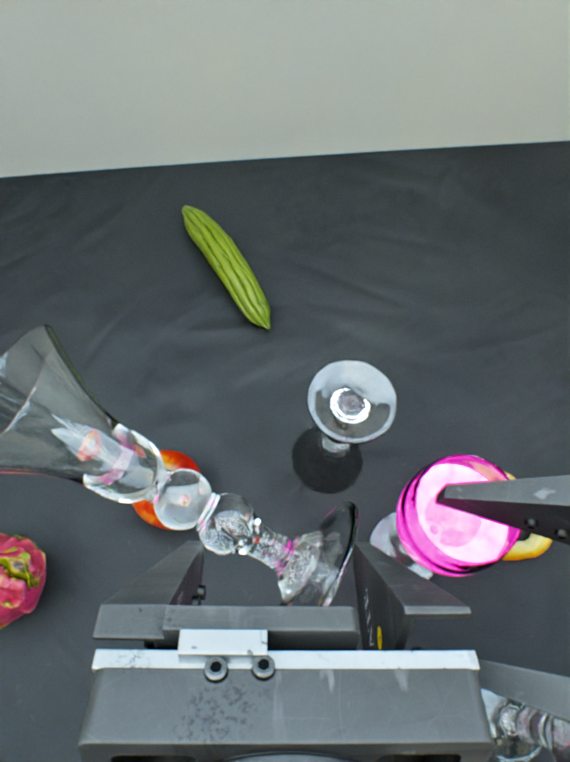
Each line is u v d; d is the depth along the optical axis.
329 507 0.604
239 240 0.731
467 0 0.623
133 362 0.655
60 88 0.647
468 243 0.753
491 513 0.269
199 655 0.153
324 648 0.164
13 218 0.723
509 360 0.688
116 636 0.160
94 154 0.738
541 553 0.588
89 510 0.587
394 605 0.182
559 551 0.601
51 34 0.590
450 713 0.147
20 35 0.586
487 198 0.786
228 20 0.606
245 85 0.680
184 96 0.681
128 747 0.140
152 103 0.683
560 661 0.558
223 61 0.648
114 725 0.142
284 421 0.639
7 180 0.746
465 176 0.799
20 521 0.578
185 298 0.693
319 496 0.608
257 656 0.154
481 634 0.564
